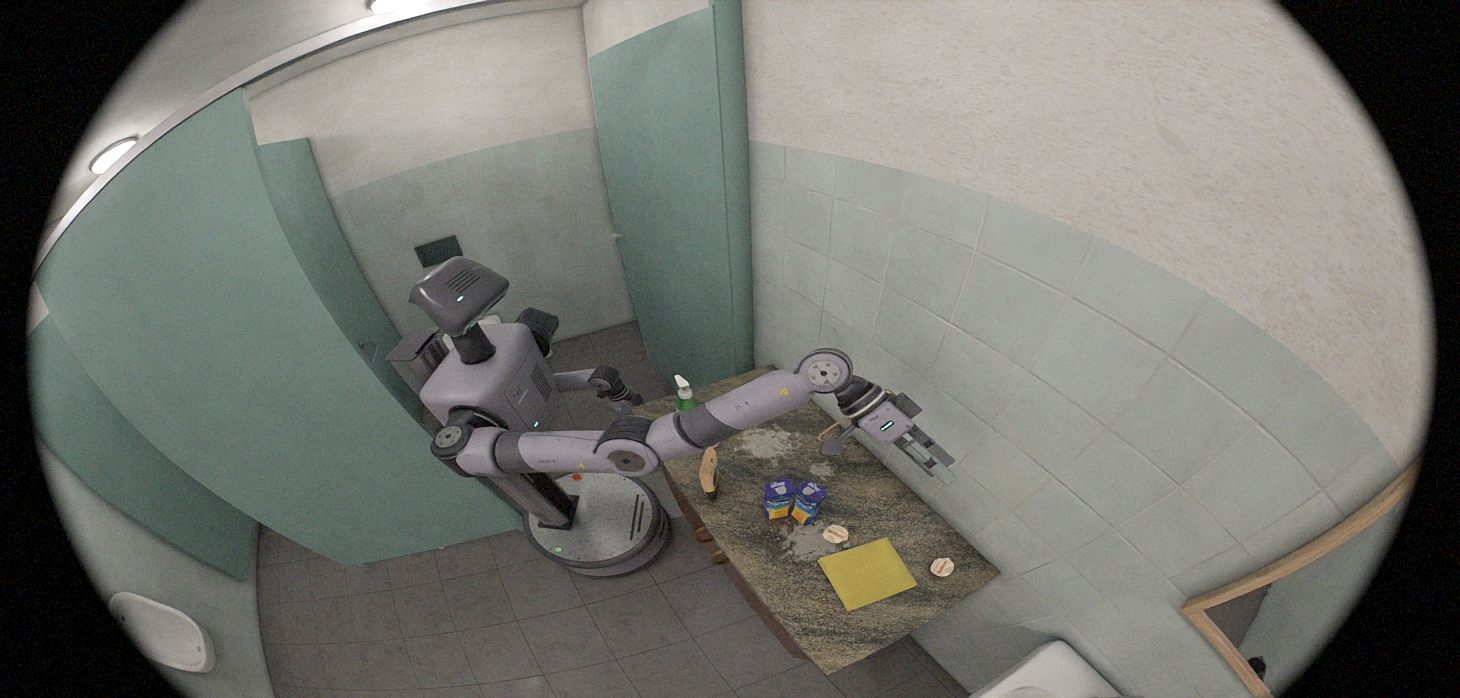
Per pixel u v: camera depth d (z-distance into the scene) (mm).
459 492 1182
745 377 1206
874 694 908
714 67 683
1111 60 193
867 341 815
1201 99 140
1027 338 485
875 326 774
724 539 783
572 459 605
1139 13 119
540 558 1457
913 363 719
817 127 641
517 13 1195
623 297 2776
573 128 1853
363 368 769
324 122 1118
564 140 1882
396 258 1857
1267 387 188
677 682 1005
